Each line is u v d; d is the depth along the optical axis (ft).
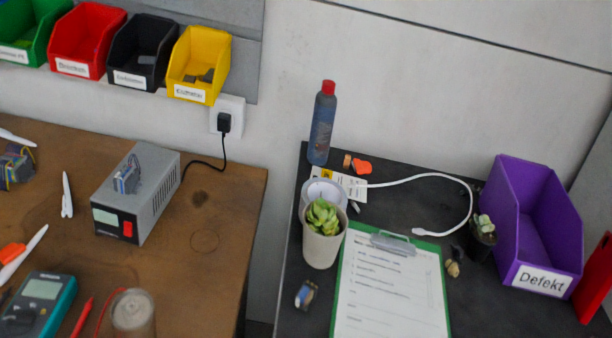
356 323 2.346
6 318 2.202
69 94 3.651
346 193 3.195
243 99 3.445
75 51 3.064
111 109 3.705
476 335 2.467
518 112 3.539
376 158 3.639
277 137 3.766
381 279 2.620
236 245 3.061
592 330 2.678
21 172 3.053
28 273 2.560
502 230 2.942
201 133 3.782
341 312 2.380
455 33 3.287
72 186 3.159
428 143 3.724
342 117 3.641
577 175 3.809
